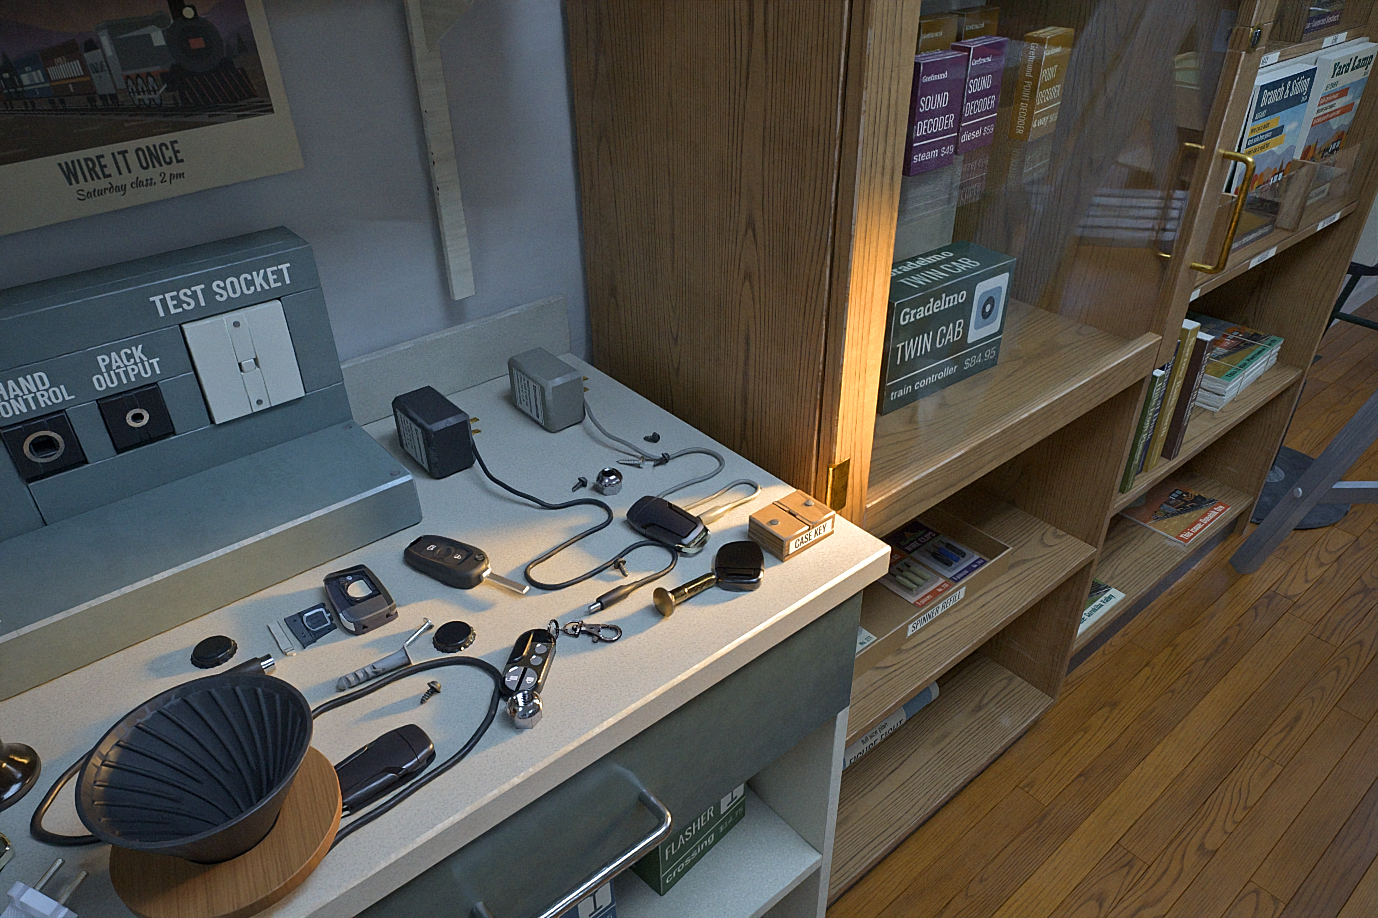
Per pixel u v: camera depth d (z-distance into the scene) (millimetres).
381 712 643
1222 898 1486
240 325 769
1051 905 1479
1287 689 1847
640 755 686
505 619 718
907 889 1503
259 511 752
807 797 1012
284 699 544
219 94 760
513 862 640
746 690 745
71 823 572
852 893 1498
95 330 707
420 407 872
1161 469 1703
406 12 826
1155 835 1580
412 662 681
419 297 968
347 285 913
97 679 670
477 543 796
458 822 575
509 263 1020
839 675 839
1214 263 1538
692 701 701
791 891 1120
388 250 925
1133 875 1520
